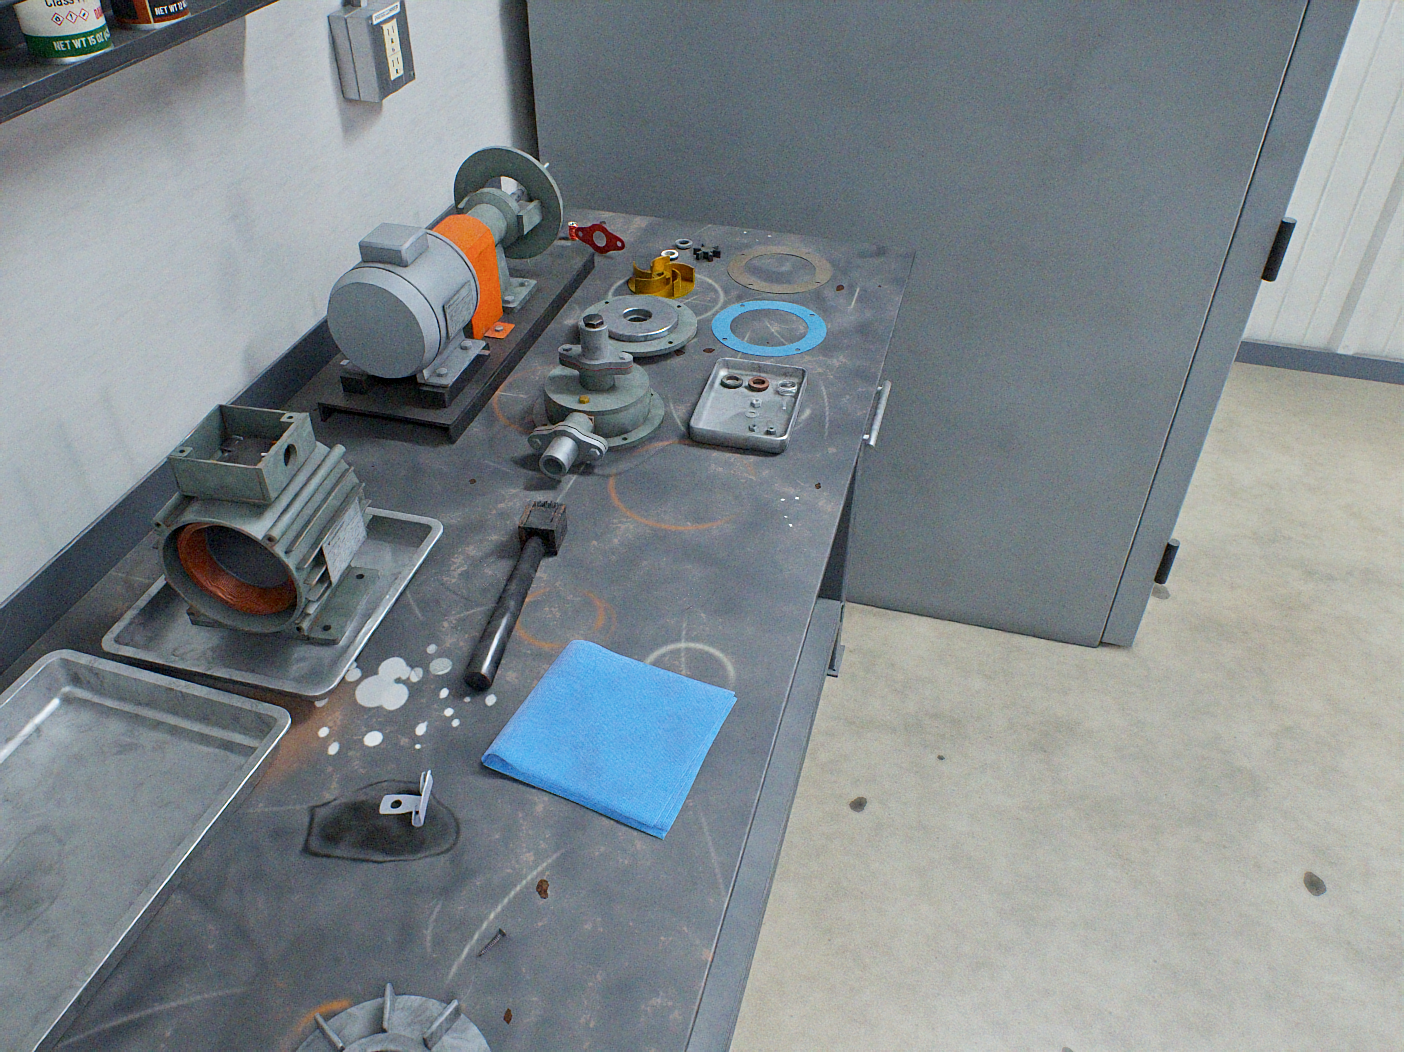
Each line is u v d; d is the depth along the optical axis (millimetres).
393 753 958
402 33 1449
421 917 835
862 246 1768
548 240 1578
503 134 1921
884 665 2260
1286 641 2322
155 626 1068
